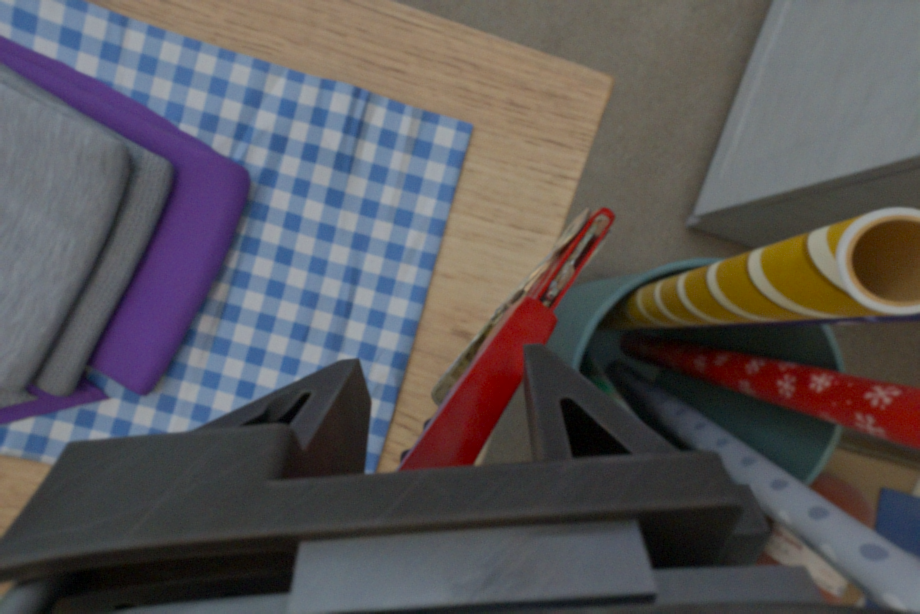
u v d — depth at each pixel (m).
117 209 0.232
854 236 0.234
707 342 0.841
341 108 0.243
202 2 0.250
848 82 0.639
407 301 0.252
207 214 0.239
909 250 0.249
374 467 0.254
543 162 0.252
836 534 0.461
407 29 0.250
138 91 0.249
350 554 0.066
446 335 0.255
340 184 0.247
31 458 0.255
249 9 0.250
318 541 0.067
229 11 0.250
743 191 0.774
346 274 0.252
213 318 0.253
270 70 0.247
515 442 1.013
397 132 0.249
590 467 0.069
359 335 0.253
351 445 0.111
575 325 0.662
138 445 0.077
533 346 0.121
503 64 0.251
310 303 0.253
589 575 0.062
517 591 0.061
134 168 0.229
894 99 0.558
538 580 0.062
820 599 0.064
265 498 0.069
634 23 0.987
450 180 0.250
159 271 0.242
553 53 0.989
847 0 0.715
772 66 0.844
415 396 0.256
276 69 0.247
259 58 0.251
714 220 0.898
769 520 0.790
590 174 0.996
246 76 0.248
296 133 0.249
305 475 0.082
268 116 0.249
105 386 0.254
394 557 0.065
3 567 0.067
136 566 0.075
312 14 0.250
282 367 0.254
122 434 0.254
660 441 0.100
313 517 0.067
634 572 0.062
